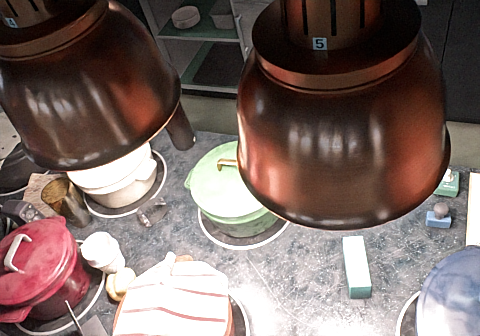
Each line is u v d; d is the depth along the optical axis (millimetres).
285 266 1004
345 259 929
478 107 2132
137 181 1174
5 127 1286
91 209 1238
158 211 1186
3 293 932
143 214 1107
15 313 935
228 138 1318
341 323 895
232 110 2764
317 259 999
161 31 2597
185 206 1179
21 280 935
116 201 1190
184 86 2830
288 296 955
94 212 1229
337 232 1034
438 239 972
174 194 1215
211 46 3072
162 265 908
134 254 1110
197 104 2874
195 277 863
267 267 1011
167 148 1343
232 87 2721
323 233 1040
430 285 775
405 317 876
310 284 963
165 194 1222
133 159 1148
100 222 1202
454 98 2141
